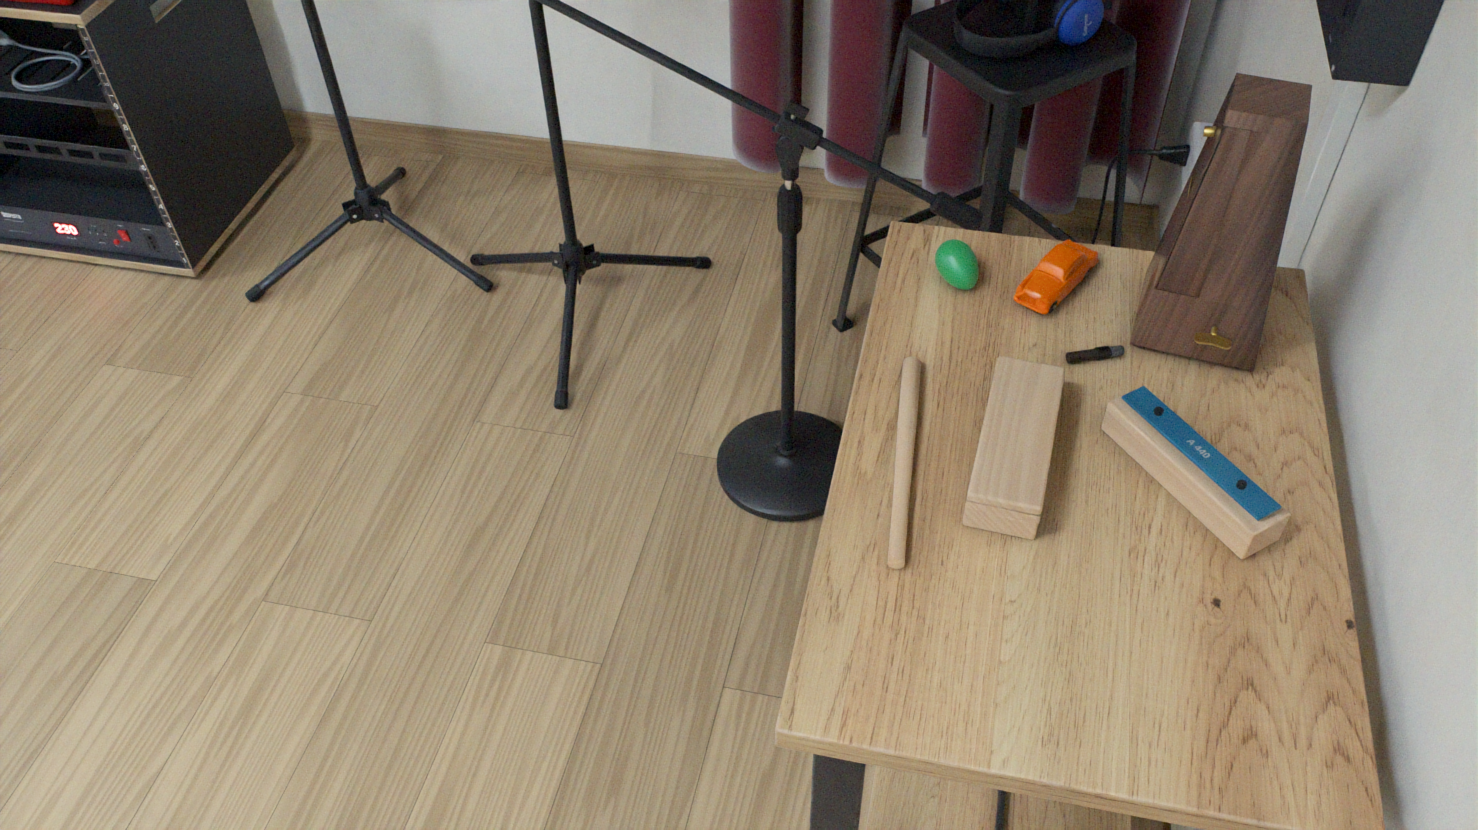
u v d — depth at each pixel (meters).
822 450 2.104
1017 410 1.047
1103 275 1.232
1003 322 1.187
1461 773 0.796
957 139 2.268
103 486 2.137
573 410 2.237
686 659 1.864
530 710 1.810
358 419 2.235
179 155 2.390
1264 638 0.932
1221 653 0.924
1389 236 1.087
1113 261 1.247
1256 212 1.029
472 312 2.433
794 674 0.921
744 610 1.924
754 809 1.694
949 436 1.085
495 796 1.717
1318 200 1.309
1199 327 1.114
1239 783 0.851
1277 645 0.928
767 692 1.821
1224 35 2.052
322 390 2.289
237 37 2.516
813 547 2.006
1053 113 2.181
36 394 2.301
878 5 2.124
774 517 2.031
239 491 2.121
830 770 0.964
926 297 1.215
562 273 2.510
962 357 1.155
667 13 2.444
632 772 1.737
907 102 2.466
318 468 2.154
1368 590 1.010
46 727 1.810
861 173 2.374
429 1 2.548
